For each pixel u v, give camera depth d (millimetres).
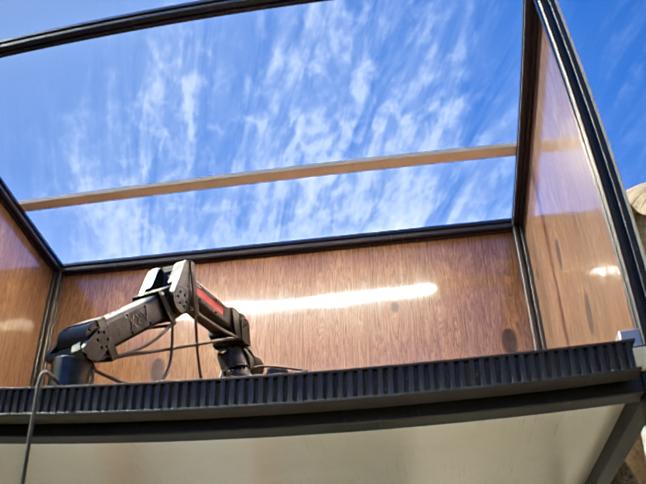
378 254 2133
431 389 889
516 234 2062
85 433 967
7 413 955
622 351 874
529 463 1163
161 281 1440
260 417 946
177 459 1119
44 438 980
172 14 1488
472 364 900
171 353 1284
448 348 1924
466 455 1117
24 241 2086
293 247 2157
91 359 1081
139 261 2217
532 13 1497
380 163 1912
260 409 919
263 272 2159
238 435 953
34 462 1157
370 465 1142
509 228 2100
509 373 887
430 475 1191
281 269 2155
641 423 965
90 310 2175
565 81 1210
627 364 866
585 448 1119
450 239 2124
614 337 1164
